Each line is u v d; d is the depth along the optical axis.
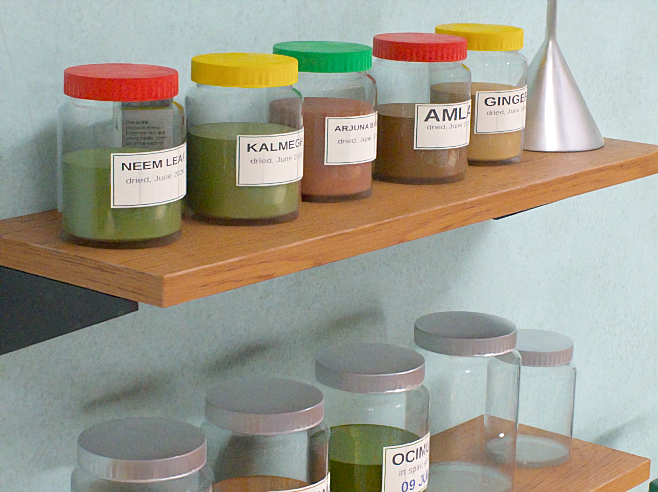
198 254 1.133
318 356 1.438
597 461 1.650
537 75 1.565
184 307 1.394
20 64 1.214
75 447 1.323
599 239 1.917
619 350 1.999
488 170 1.452
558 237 1.845
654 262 2.031
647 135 1.964
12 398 1.262
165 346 1.384
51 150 1.251
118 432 1.242
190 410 1.421
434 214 1.299
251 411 1.295
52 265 1.141
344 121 1.291
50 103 1.243
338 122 1.290
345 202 1.308
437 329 1.527
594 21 1.828
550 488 1.578
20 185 1.233
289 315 1.503
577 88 1.574
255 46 1.408
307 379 1.539
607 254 1.937
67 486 1.323
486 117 1.456
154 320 1.368
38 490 1.299
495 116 1.458
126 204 1.132
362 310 1.587
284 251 1.165
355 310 1.578
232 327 1.445
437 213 1.302
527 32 1.728
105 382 1.336
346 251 1.220
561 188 1.440
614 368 1.997
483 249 1.732
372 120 1.313
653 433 2.106
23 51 1.214
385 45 1.371
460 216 1.327
